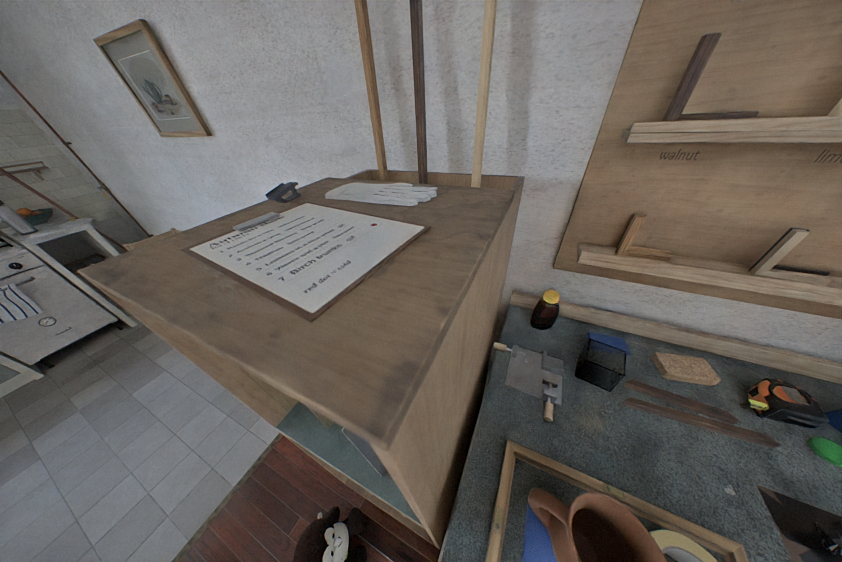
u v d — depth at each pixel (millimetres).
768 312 563
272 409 626
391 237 322
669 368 581
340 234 340
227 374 502
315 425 646
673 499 418
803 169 407
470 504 430
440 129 627
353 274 258
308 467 1206
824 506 400
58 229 1681
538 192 618
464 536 399
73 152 1742
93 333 2084
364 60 570
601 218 578
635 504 404
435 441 282
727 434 485
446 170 686
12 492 1203
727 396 546
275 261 291
